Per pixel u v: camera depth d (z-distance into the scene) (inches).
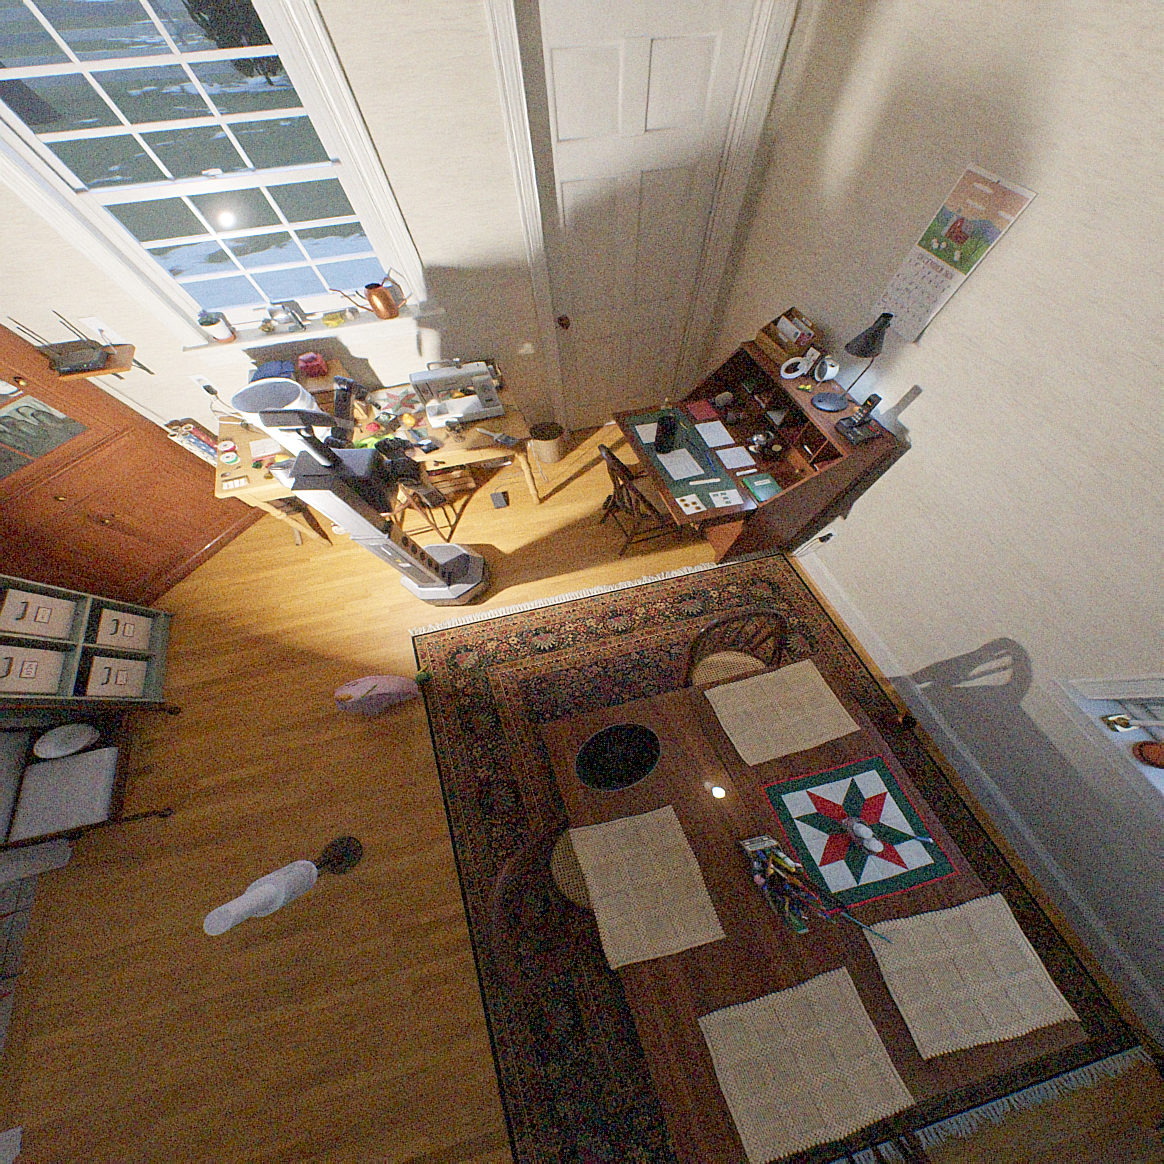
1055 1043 41.04
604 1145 56.77
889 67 47.35
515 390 99.10
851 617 89.05
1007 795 69.23
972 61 40.89
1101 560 45.96
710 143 65.03
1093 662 50.34
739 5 52.41
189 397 81.26
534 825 74.84
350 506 54.76
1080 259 39.06
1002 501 53.17
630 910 46.45
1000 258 44.45
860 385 66.40
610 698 85.29
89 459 75.78
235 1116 58.81
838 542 84.98
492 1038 61.93
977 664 65.34
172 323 68.17
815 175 60.40
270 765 80.59
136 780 79.76
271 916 69.47
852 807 50.84
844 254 60.73
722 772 53.07
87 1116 59.07
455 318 79.10
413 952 66.93
